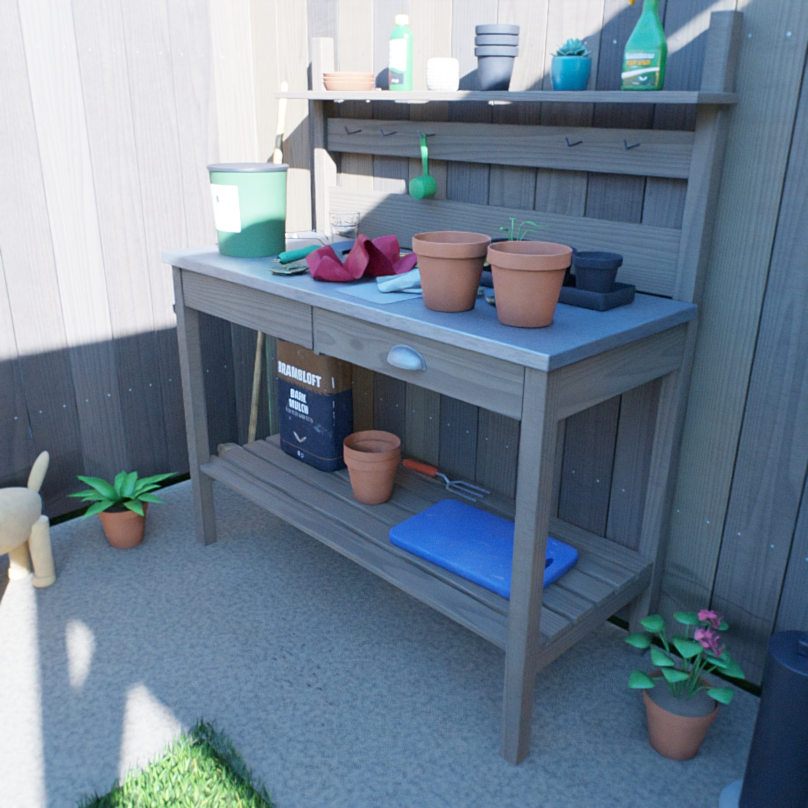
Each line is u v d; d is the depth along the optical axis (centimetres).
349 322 164.8
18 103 211.3
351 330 165.0
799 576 167.3
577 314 152.6
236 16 248.3
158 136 240.6
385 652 194.4
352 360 167.2
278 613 208.6
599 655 194.3
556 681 185.4
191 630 201.5
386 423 251.8
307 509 206.0
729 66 147.8
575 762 162.7
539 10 178.5
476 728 171.2
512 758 161.2
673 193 166.6
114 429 255.7
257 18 248.7
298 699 178.8
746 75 150.8
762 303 159.6
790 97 146.4
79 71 221.1
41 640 197.1
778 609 174.0
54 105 217.7
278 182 200.0
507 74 175.3
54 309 232.2
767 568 172.0
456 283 149.4
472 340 138.6
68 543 240.0
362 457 201.3
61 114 219.6
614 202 176.8
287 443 235.1
